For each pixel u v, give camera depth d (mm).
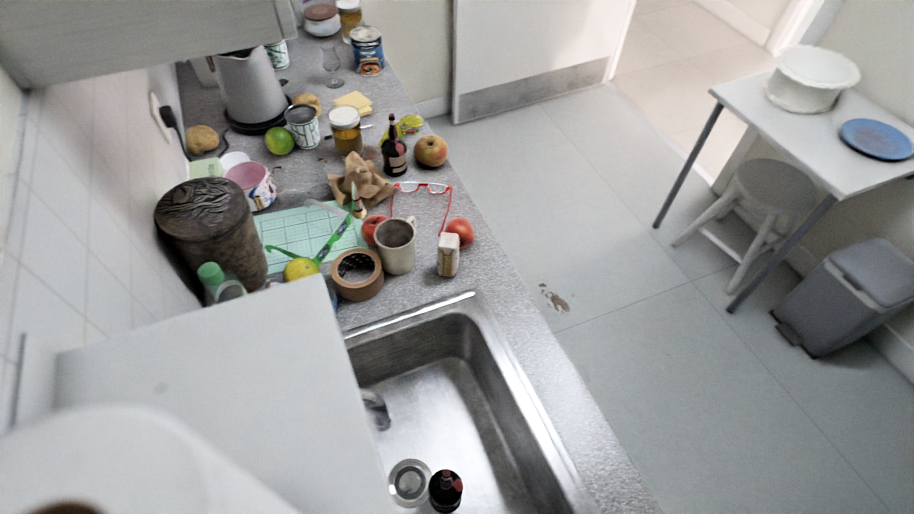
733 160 2301
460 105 2672
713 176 2537
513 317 977
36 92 569
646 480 1639
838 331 1767
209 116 1357
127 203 742
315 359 435
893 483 1640
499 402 964
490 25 2379
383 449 983
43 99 581
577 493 779
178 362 432
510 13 2376
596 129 2761
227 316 461
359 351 952
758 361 1906
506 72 2637
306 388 419
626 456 817
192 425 398
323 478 375
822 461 1681
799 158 1513
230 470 198
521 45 2545
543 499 875
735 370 1882
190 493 168
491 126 2769
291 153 1267
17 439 179
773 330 1990
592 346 1939
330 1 1765
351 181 1134
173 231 825
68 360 432
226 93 1239
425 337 1010
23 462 174
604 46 2793
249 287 985
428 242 1092
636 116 2836
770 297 2087
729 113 2861
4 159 477
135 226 743
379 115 1367
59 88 635
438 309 984
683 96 2959
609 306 2052
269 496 245
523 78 2717
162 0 539
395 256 979
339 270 1002
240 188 892
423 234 1106
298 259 974
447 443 991
